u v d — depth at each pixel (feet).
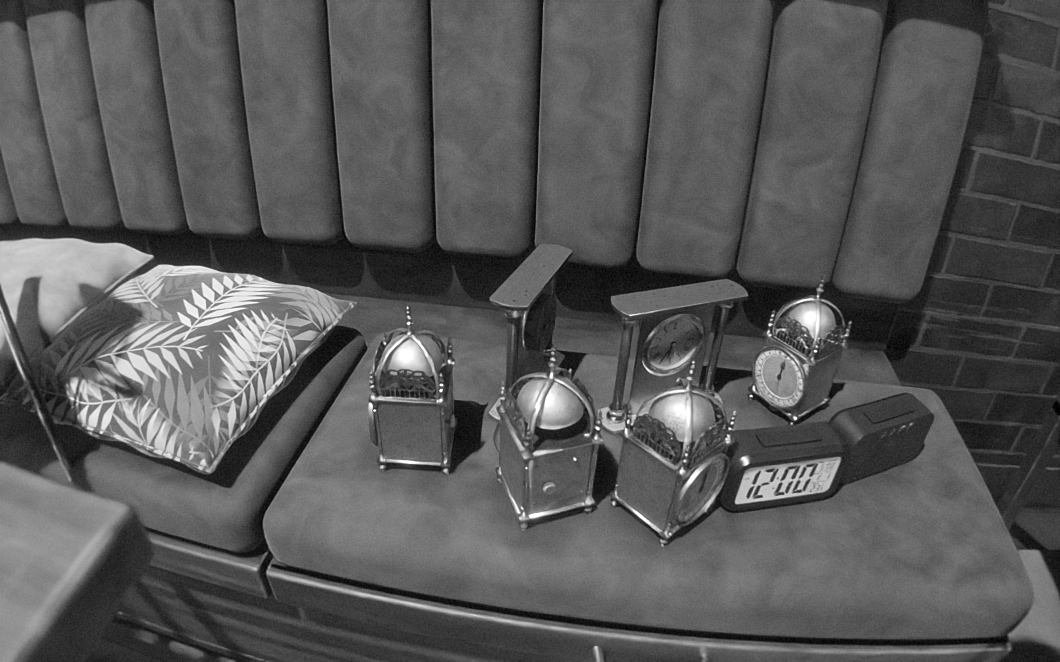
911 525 1.933
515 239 3.185
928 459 2.211
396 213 3.221
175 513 2.065
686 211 2.941
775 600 1.765
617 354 3.336
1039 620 2.608
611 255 3.126
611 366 2.760
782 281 3.025
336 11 2.747
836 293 3.255
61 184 3.511
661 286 3.438
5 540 0.715
